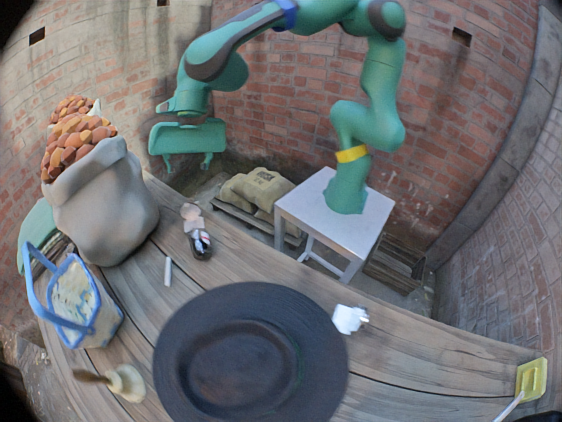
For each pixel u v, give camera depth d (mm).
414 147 1124
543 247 392
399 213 1498
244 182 1567
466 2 317
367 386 243
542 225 430
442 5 429
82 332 135
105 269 327
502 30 290
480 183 955
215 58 242
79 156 192
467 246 1168
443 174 1111
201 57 233
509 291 545
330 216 710
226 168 2246
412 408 195
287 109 1411
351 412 207
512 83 466
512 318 435
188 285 356
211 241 444
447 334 304
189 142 395
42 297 176
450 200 1182
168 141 355
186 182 1856
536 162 517
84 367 139
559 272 242
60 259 287
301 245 1665
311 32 309
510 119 605
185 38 1002
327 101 1228
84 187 221
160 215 480
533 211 520
